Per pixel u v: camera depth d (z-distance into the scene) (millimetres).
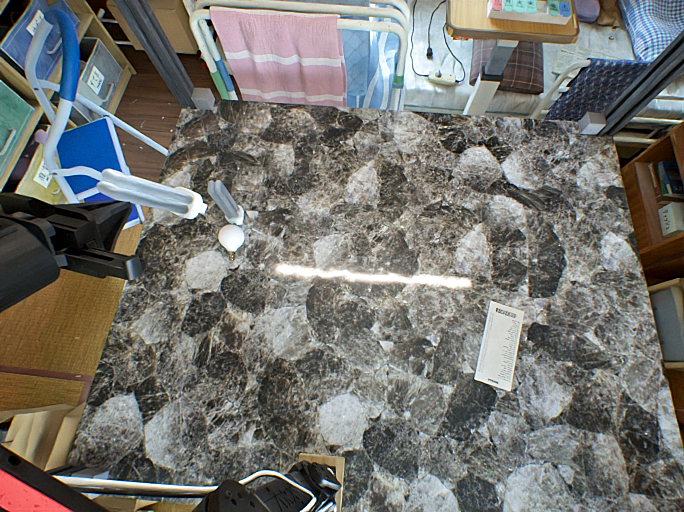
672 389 1372
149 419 603
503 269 698
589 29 1534
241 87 978
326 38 804
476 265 701
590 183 767
